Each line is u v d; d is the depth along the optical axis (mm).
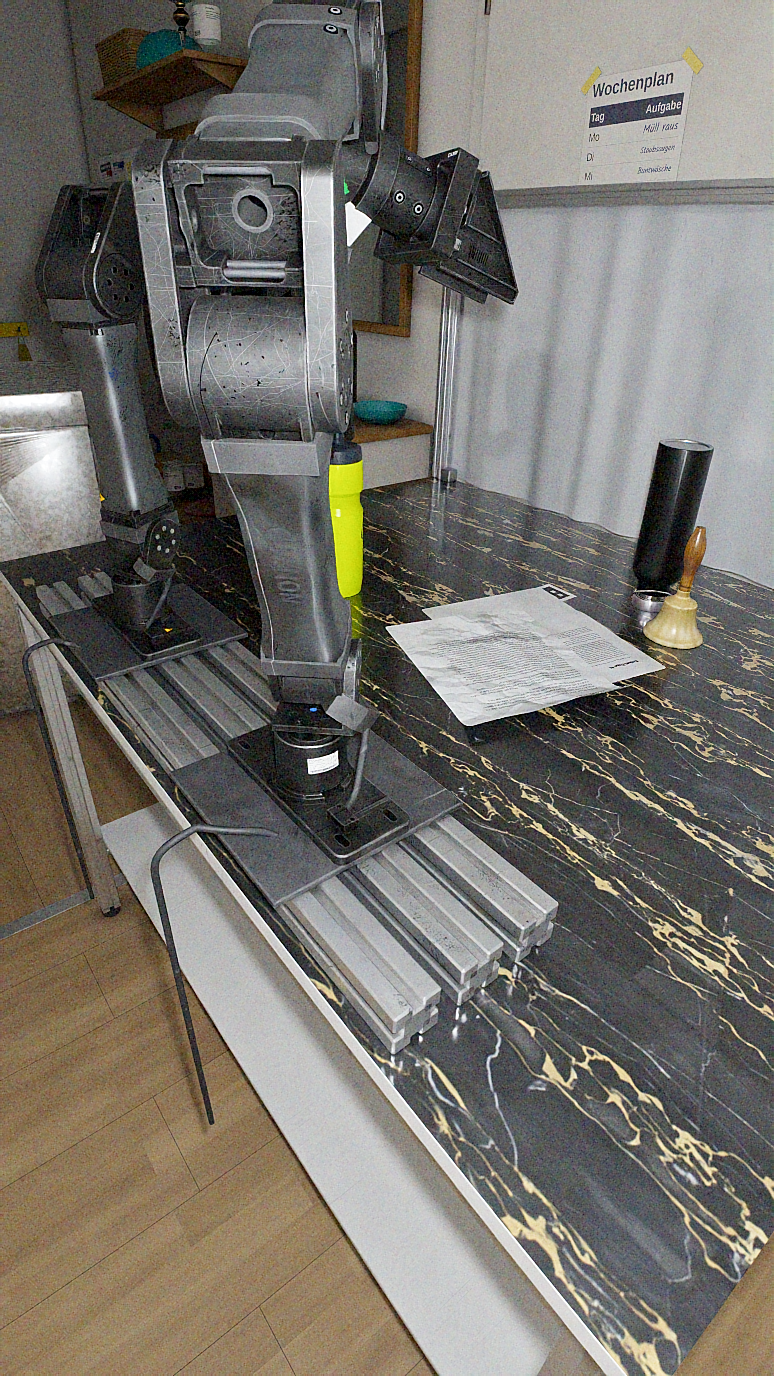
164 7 2214
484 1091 435
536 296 1331
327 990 493
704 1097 433
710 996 495
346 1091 1026
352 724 553
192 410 338
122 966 1458
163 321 311
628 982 505
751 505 1135
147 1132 1176
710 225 1046
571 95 1230
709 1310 338
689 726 790
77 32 2768
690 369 1146
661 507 963
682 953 527
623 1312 338
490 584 1119
